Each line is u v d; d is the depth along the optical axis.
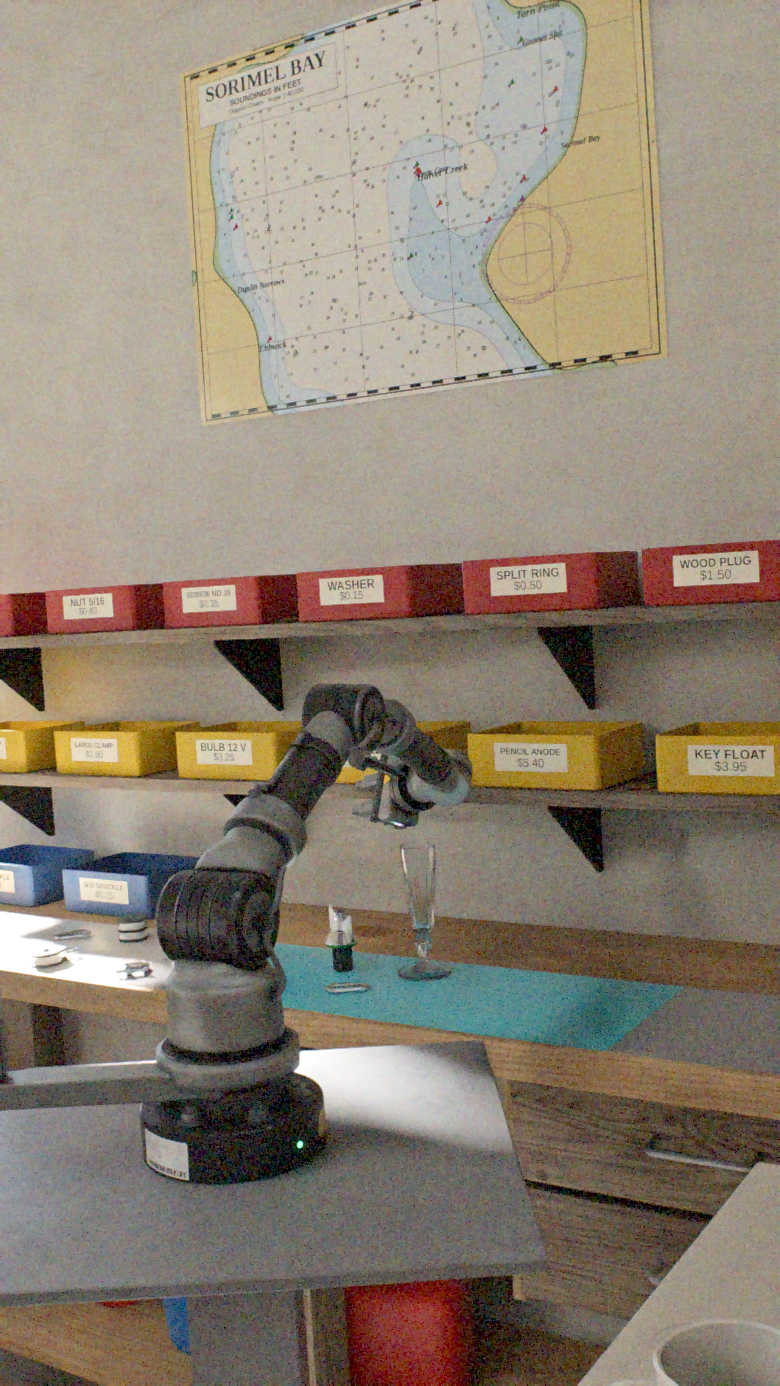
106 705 2.542
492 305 2.042
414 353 2.121
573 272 1.969
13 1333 2.192
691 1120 1.511
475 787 1.921
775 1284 0.955
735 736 1.712
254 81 2.233
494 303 2.040
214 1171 1.185
